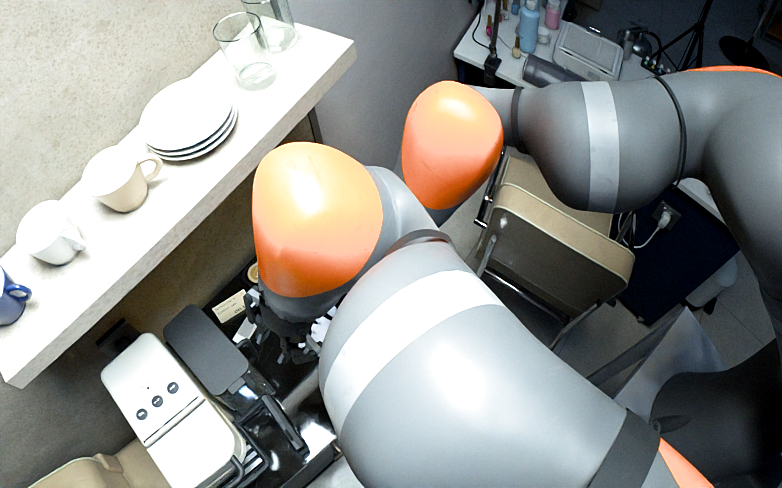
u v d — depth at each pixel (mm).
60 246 562
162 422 680
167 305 972
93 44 560
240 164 520
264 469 729
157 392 713
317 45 519
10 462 1096
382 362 175
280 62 548
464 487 120
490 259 930
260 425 799
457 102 297
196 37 614
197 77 576
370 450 168
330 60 494
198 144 532
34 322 587
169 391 697
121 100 630
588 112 170
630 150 134
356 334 201
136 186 542
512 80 783
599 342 730
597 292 503
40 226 620
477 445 118
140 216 568
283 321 459
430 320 162
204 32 614
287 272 344
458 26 922
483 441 116
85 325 566
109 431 1219
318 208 292
